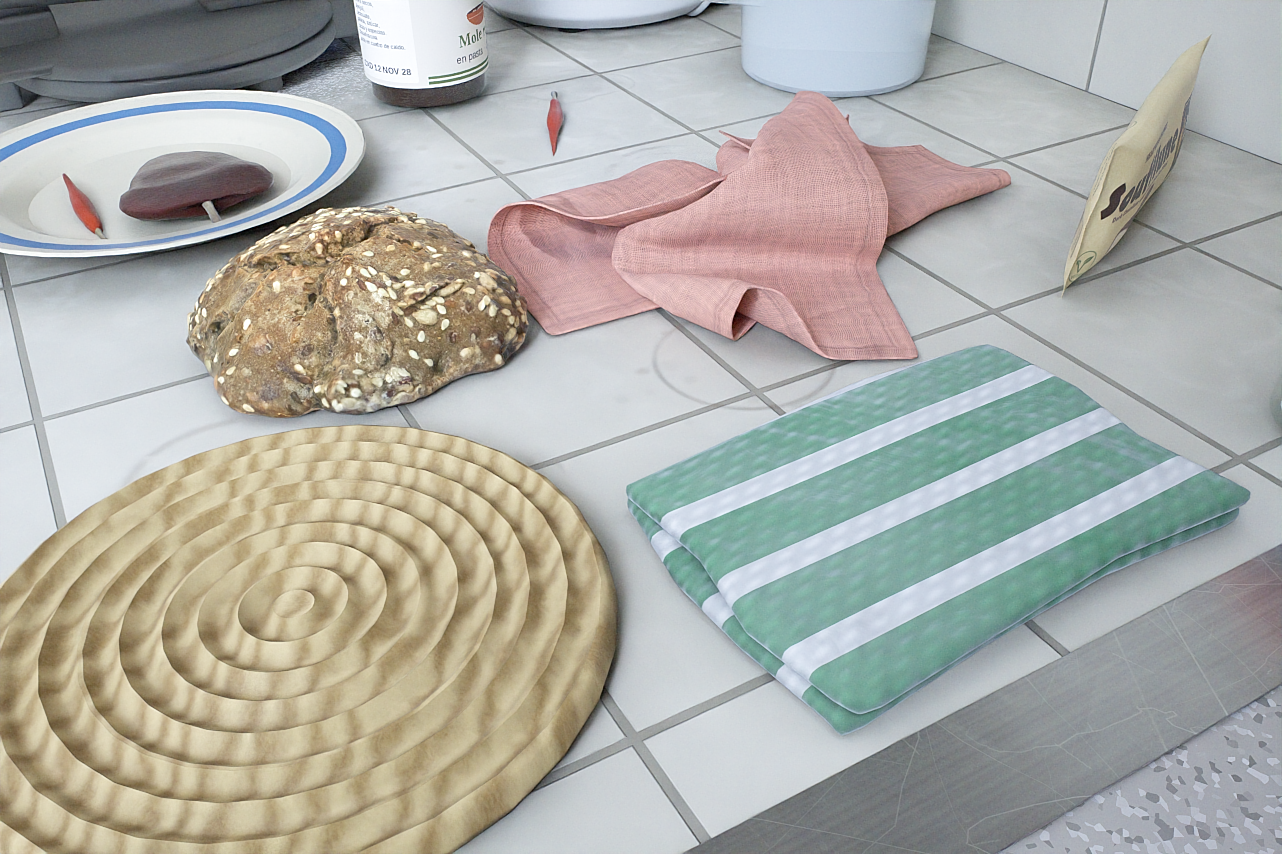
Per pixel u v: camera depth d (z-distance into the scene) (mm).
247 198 502
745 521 321
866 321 429
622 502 346
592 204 479
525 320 415
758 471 339
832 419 360
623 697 284
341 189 540
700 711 280
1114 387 393
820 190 434
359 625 294
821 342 416
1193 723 273
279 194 522
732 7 781
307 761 255
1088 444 348
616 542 331
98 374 409
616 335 427
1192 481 332
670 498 329
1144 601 308
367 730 266
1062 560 305
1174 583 314
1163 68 592
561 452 367
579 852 248
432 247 414
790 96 635
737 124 602
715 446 351
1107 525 317
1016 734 271
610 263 470
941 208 502
